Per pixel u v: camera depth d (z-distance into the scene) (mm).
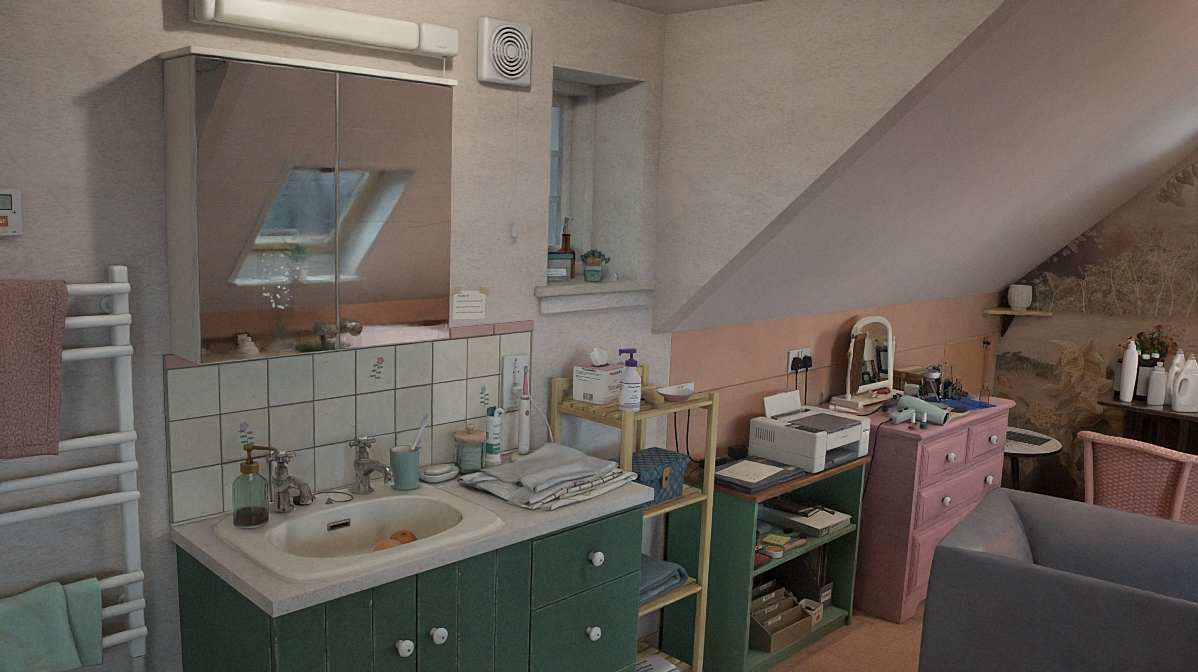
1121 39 2737
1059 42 2541
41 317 1667
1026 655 2334
